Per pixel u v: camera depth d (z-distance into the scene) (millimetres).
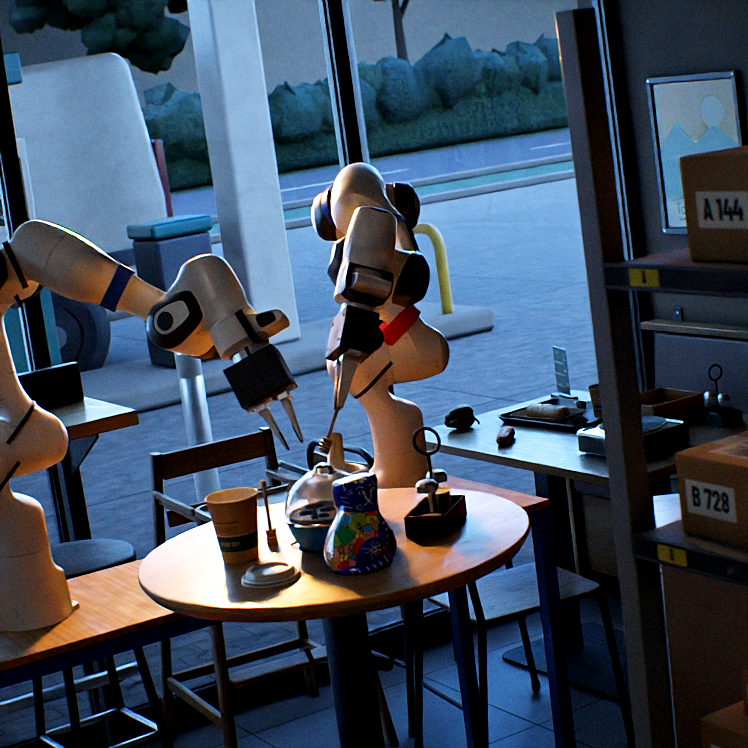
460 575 2505
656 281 1852
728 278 1750
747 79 5092
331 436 2944
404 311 3417
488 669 5078
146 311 2954
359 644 2766
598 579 5633
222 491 2758
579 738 4457
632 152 5641
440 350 3435
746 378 5289
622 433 1966
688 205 1845
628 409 1967
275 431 2767
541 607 3523
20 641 2980
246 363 2775
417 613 4464
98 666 4667
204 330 2825
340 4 5003
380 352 3420
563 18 1895
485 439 4885
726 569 1848
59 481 4611
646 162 5590
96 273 2895
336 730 4754
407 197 3291
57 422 3072
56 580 3087
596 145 1911
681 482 1948
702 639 3154
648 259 1927
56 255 2884
